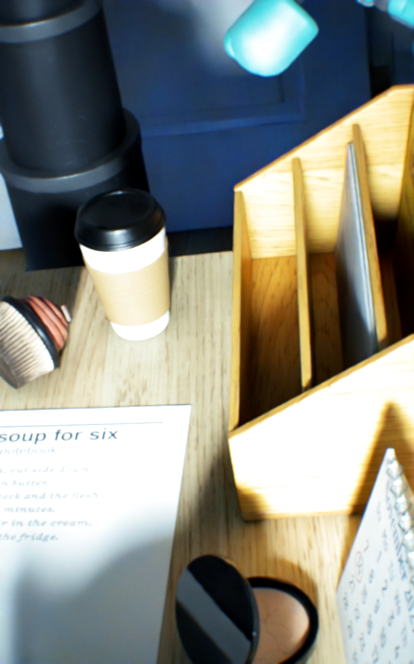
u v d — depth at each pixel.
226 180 2.299
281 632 0.691
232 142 2.244
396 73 2.172
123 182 1.151
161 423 0.845
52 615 0.730
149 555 0.756
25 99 1.079
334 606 0.708
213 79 2.160
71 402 0.876
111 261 0.857
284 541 0.752
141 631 0.712
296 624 0.694
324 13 2.067
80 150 1.116
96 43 1.073
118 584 0.742
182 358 0.896
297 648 0.681
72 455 0.833
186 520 0.776
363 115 0.873
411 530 0.592
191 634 0.681
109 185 1.140
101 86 1.097
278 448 0.723
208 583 0.669
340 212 0.914
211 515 0.776
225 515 0.775
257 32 0.392
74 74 1.069
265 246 0.953
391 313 0.890
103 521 0.783
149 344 0.914
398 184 0.910
